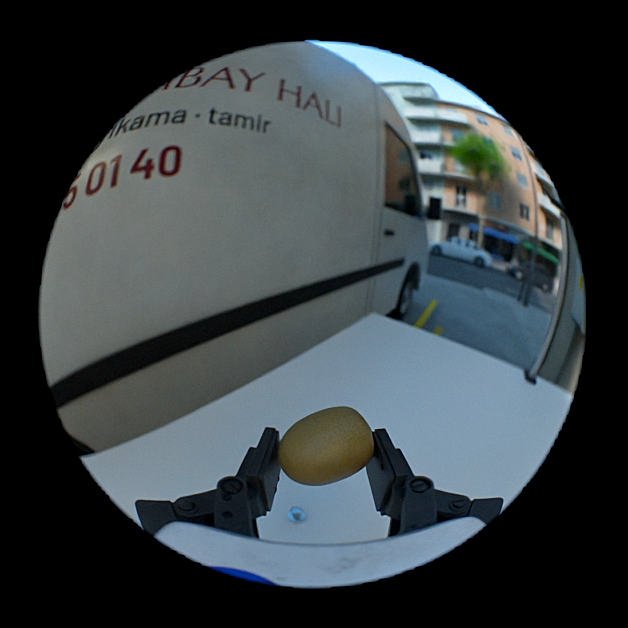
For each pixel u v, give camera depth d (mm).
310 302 1026
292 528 184
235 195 570
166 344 532
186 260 526
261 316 800
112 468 167
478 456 253
